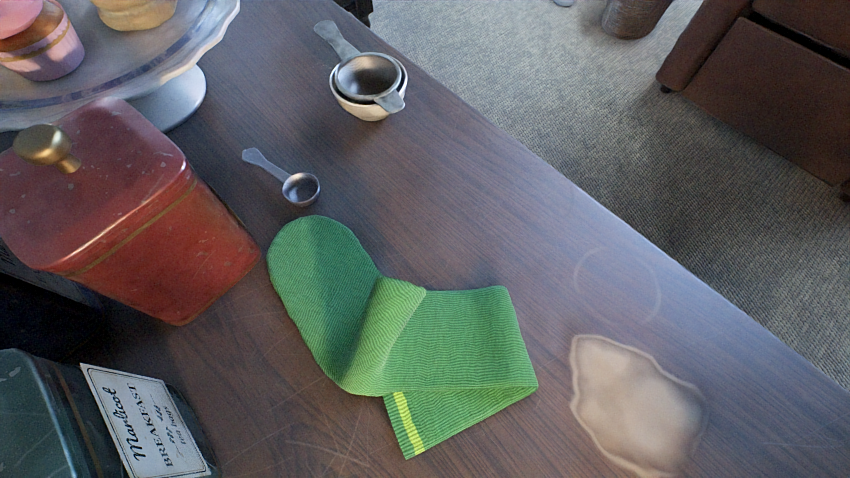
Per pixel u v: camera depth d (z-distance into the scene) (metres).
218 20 0.308
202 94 0.401
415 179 0.361
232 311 0.304
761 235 1.327
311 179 0.351
